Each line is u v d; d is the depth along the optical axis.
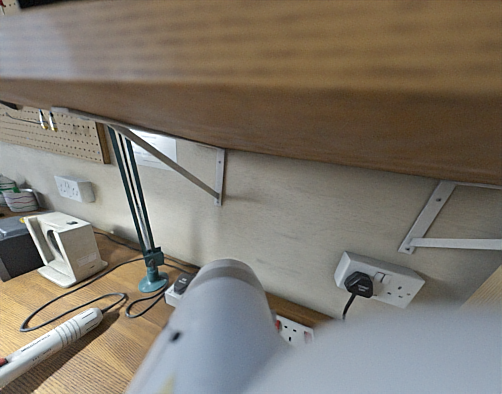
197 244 0.503
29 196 0.693
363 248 0.342
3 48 0.058
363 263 0.315
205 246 0.494
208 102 0.052
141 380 0.050
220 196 0.409
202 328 0.059
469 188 0.257
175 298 0.368
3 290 0.359
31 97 0.096
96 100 0.075
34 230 0.389
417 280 0.291
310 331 0.338
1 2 0.360
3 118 0.583
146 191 0.499
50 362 0.260
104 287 0.404
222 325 0.060
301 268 0.408
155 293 0.410
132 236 0.602
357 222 0.329
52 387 0.236
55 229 0.374
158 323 0.342
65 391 0.234
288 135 0.087
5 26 0.055
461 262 0.293
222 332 0.057
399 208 0.297
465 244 0.215
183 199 0.460
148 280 0.423
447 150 0.065
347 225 0.337
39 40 0.052
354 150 0.103
